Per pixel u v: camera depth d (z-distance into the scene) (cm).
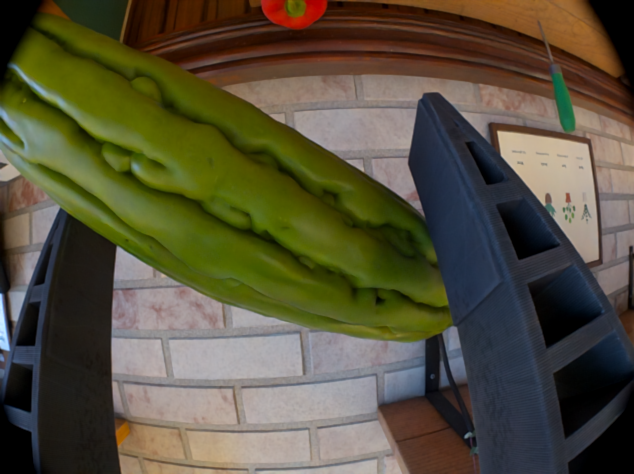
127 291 41.1
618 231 45.9
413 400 41.9
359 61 40.1
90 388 5.2
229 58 39.4
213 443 41.4
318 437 42.3
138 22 40.4
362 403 42.6
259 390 41.9
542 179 43.8
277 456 41.9
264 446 41.8
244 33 40.4
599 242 44.2
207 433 41.4
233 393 41.8
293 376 42.4
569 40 37.6
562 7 29.7
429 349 42.6
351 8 41.5
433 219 6.4
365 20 41.5
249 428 42.0
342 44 39.9
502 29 43.5
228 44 40.3
